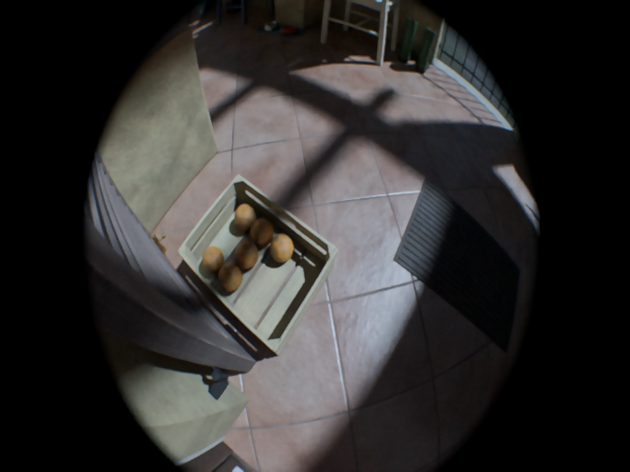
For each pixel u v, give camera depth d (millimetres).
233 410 476
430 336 723
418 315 751
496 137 1227
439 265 815
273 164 960
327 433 603
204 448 400
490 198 979
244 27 1616
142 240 427
